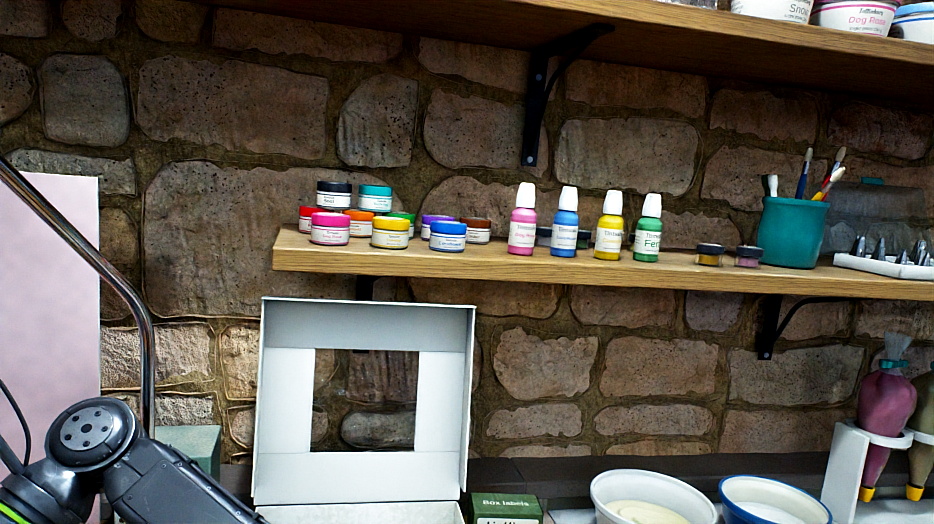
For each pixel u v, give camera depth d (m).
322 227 0.690
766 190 0.920
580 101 0.970
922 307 1.195
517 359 1.027
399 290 0.960
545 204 0.987
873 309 1.174
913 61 0.789
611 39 0.793
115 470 0.504
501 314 1.006
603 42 0.814
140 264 0.869
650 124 1.001
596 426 1.090
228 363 0.922
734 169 1.052
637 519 0.906
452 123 0.926
